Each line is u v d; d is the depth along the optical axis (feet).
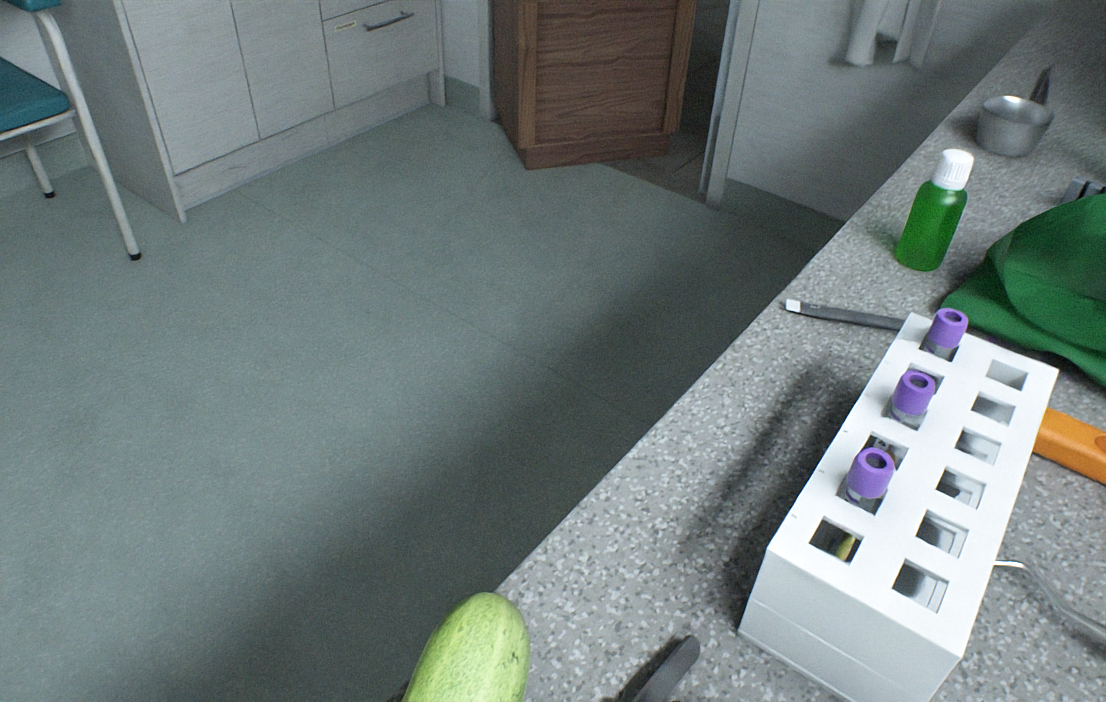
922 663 0.928
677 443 1.417
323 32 7.793
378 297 6.613
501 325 6.362
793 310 1.702
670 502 1.314
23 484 5.002
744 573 1.210
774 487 1.342
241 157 7.886
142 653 4.152
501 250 7.198
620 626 1.137
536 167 8.383
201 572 4.543
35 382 5.728
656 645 1.115
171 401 5.612
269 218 7.540
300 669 4.110
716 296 6.729
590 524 1.276
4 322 6.251
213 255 7.040
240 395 5.677
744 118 7.164
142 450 5.250
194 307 6.455
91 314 6.354
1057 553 1.247
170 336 6.164
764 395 1.518
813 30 6.369
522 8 7.267
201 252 7.073
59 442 5.285
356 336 6.216
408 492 5.035
